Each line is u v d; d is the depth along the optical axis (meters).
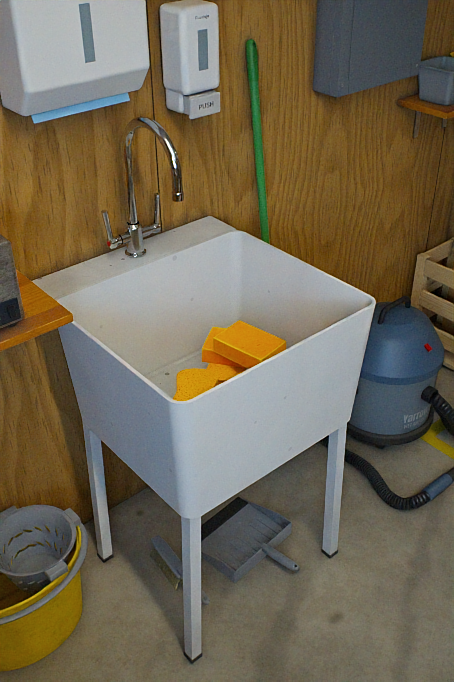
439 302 2.717
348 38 1.917
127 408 1.513
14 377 1.800
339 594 1.990
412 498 2.226
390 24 1.995
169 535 2.168
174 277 1.834
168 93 1.714
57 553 1.904
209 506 1.546
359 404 2.372
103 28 1.415
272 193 2.120
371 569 2.057
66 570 1.734
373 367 2.264
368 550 2.113
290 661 1.829
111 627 1.914
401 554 2.099
